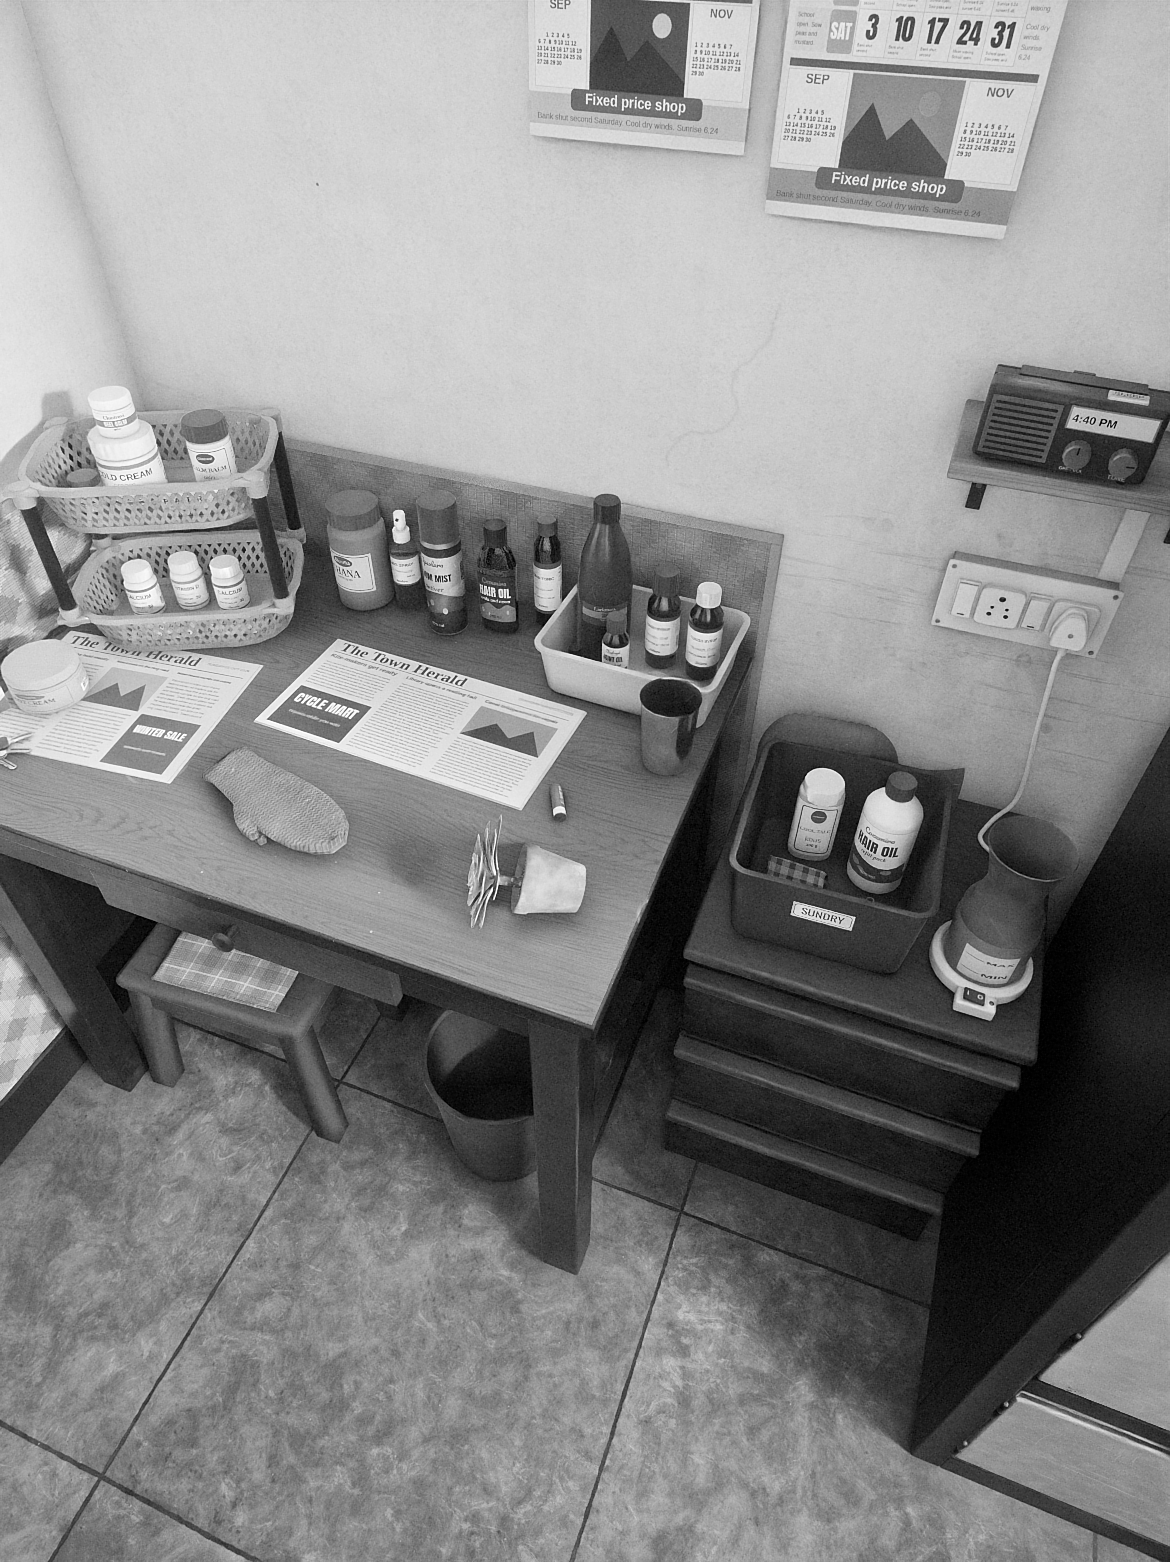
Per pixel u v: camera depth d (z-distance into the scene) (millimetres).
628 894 1088
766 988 1228
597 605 1291
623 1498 1316
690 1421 1378
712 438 1222
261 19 1096
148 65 1175
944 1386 1266
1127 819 1138
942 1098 1252
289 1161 1639
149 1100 1715
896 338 1072
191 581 1424
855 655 1350
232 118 1180
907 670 1336
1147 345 992
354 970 1110
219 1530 1293
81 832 1153
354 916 1067
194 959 1550
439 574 1346
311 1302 1487
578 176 1082
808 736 1287
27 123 1229
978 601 1193
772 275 1076
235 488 1238
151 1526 1296
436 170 1133
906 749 1421
